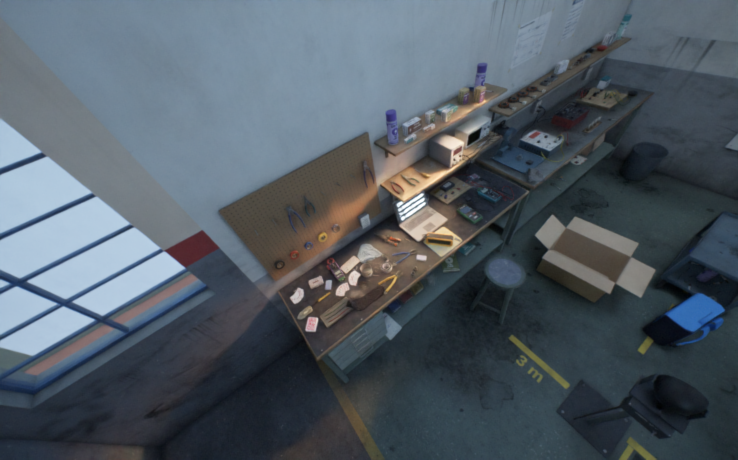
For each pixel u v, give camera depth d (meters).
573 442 1.878
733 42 2.415
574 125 2.751
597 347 2.225
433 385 2.225
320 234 1.894
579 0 2.234
